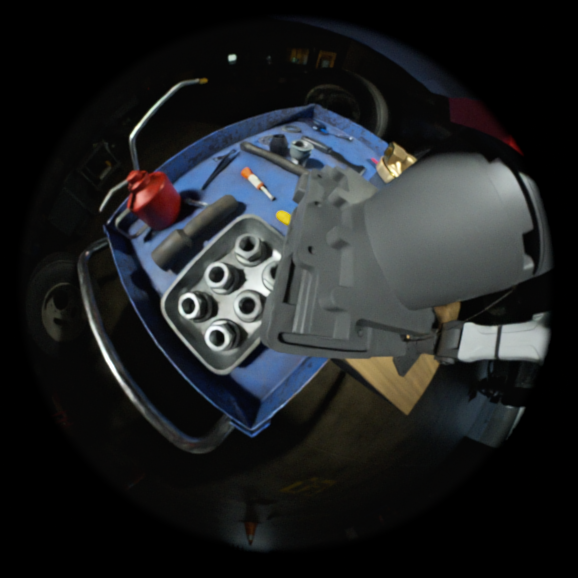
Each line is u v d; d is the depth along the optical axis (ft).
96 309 0.352
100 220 3.186
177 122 4.722
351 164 0.923
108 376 2.292
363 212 0.166
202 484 1.748
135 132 0.206
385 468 2.418
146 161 3.904
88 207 2.432
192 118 4.808
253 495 1.881
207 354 0.576
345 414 3.023
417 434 2.857
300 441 2.781
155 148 4.110
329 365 3.253
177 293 0.612
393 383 0.836
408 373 0.859
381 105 1.510
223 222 0.763
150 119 5.192
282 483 2.241
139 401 0.293
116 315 2.814
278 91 2.425
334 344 0.177
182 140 4.252
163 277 0.679
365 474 2.380
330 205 0.171
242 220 0.660
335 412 3.023
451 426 2.846
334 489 2.144
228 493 1.763
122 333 2.759
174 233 0.592
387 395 0.815
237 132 0.830
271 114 0.835
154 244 0.702
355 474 2.407
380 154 1.053
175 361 0.472
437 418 3.025
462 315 4.049
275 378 0.653
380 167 0.558
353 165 0.923
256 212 0.790
